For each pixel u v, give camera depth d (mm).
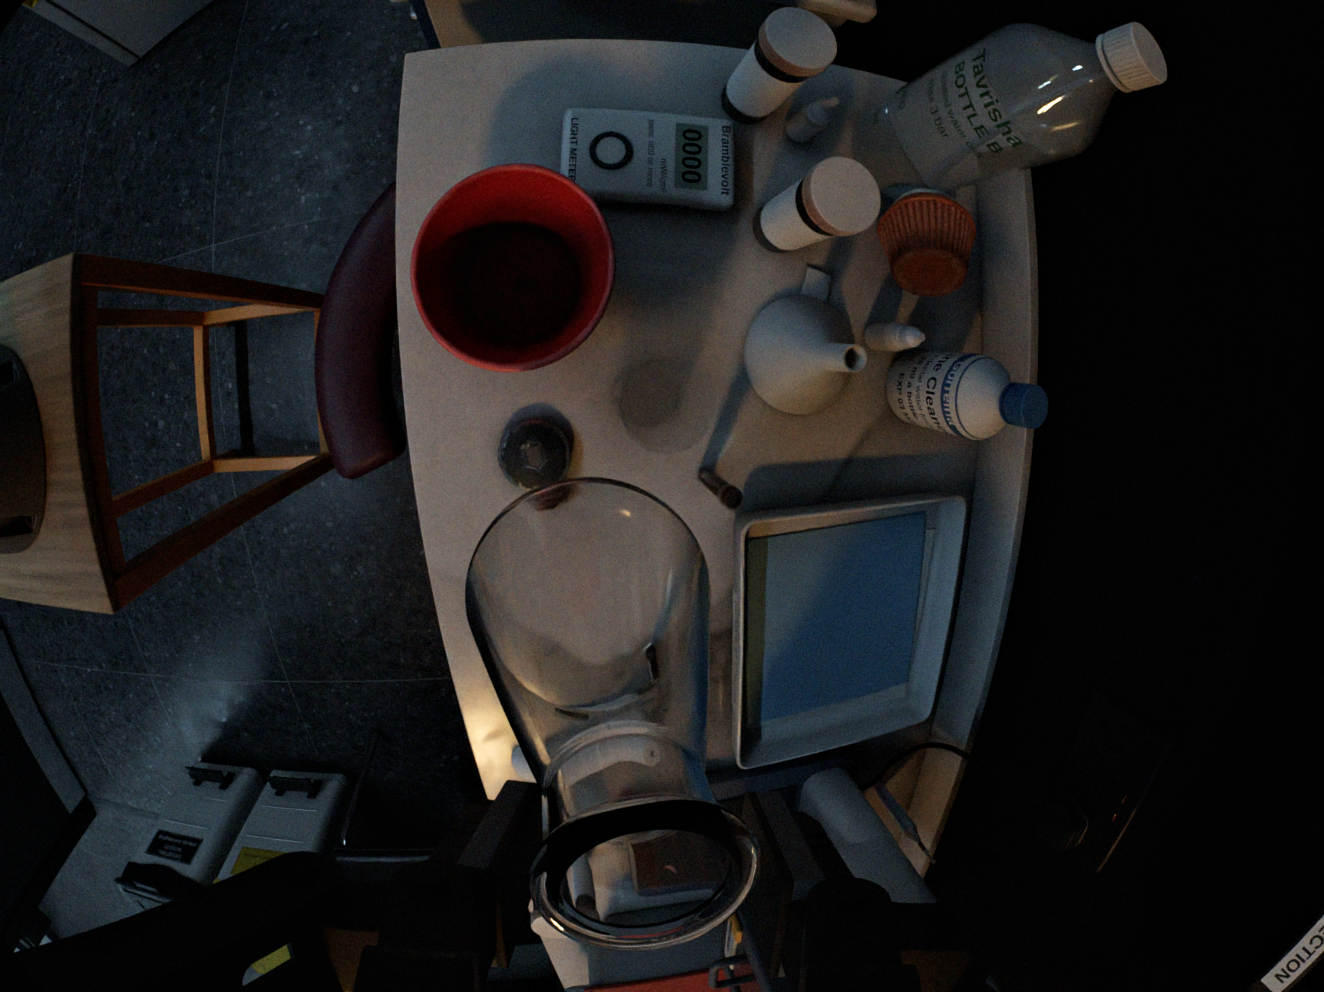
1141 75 145
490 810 84
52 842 774
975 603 461
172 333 960
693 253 360
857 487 431
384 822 1412
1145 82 147
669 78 323
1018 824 388
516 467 358
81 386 310
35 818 740
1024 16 276
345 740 1318
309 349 1074
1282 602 174
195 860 824
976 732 464
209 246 938
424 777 1399
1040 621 389
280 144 922
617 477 387
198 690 1176
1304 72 87
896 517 440
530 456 358
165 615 1106
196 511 1079
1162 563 269
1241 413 202
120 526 1017
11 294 239
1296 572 166
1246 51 118
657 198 327
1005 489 416
